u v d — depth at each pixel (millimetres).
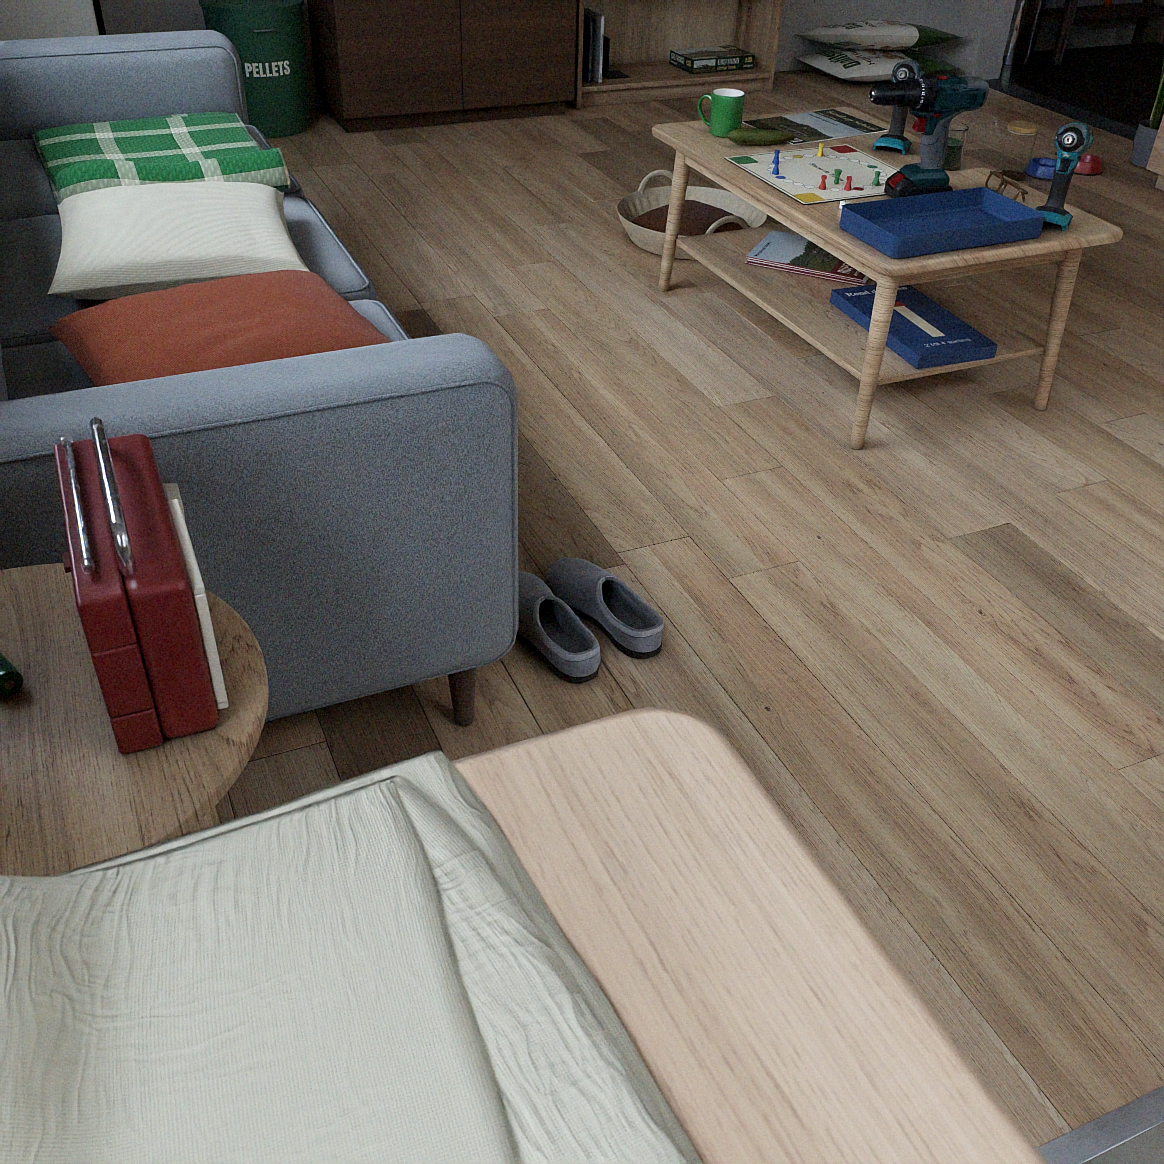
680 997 519
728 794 619
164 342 1519
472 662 1595
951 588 2043
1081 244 2304
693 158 2697
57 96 2597
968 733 1745
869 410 2381
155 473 1025
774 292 2726
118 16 3996
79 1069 463
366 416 1312
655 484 2294
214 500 1285
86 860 881
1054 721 1773
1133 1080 1299
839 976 530
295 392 1294
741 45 4924
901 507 2253
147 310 1598
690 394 2609
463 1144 455
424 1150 453
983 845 1569
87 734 989
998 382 2706
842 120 2930
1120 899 1503
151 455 1051
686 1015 512
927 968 1409
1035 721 1772
